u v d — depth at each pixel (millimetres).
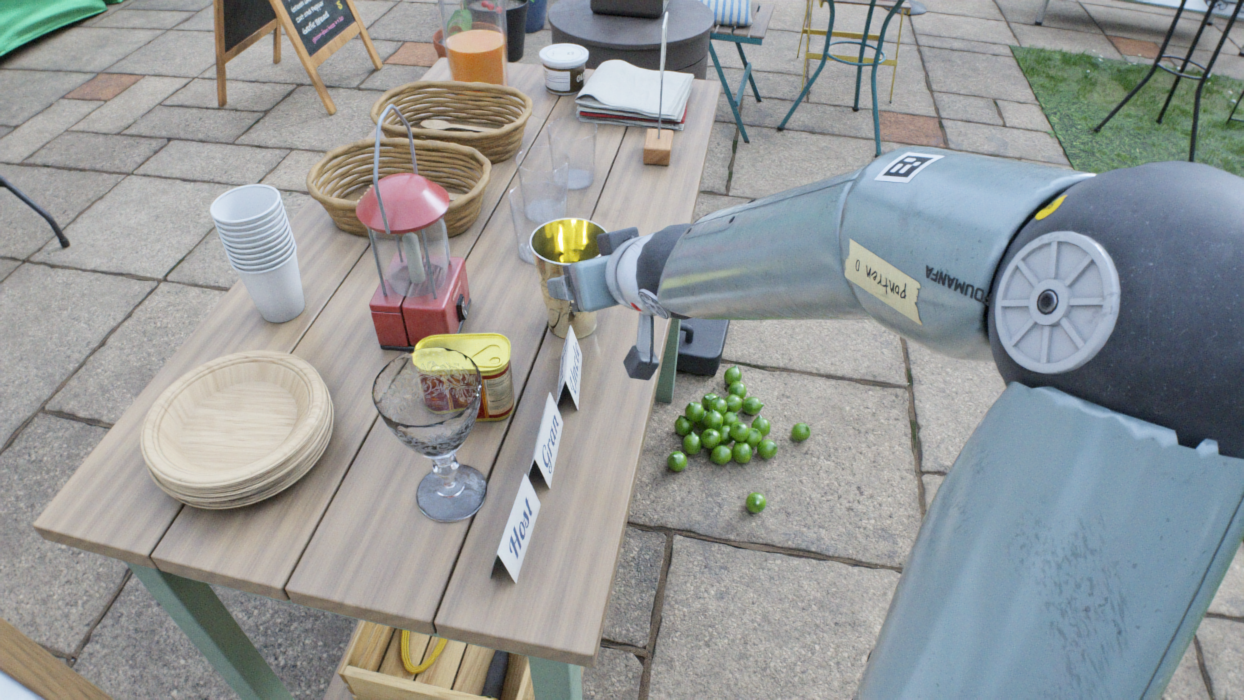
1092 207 220
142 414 839
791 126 3244
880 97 3481
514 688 1283
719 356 2068
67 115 3340
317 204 1157
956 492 256
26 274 2456
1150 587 214
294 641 1550
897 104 3430
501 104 1320
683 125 1351
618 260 676
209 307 2331
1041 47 4039
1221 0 4104
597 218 1133
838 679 1507
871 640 1567
